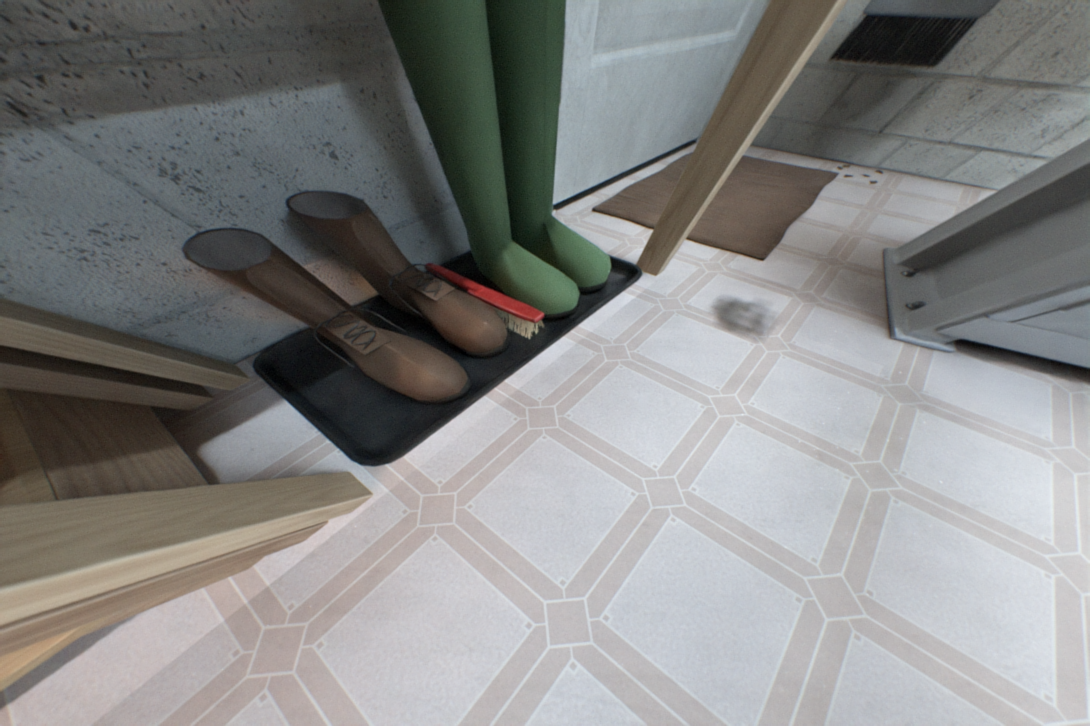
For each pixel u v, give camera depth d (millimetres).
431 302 325
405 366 276
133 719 205
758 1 606
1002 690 214
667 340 418
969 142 671
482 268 448
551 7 218
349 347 292
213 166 248
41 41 168
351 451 294
